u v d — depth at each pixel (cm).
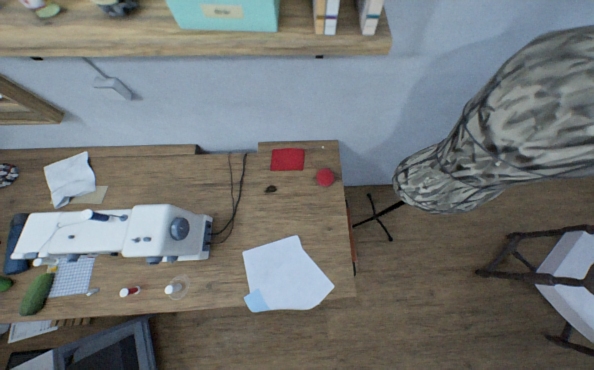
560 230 127.9
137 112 75.1
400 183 71.5
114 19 35.8
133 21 35.8
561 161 34.7
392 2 46.2
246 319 136.8
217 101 72.1
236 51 36.7
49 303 72.5
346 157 120.6
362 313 140.6
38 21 34.9
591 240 112.0
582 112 27.8
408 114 85.2
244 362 128.8
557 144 32.1
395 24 50.8
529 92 30.7
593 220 170.2
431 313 142.2
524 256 158.0
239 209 86.6
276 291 76.1
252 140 97.4
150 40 34.4
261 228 84.2
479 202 62.0
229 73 61.5
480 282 150.3
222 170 92.4
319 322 137.8
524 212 170.3
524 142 34.9
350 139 101.6
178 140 93.9
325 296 76.5
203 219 76.4
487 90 37.5
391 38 36.8
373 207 149.8
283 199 88.8
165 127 84.3
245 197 88.5
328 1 31.6
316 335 135.2
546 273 107.9
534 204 173.1
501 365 133.4
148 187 88.4
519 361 134.5
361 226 161.2
